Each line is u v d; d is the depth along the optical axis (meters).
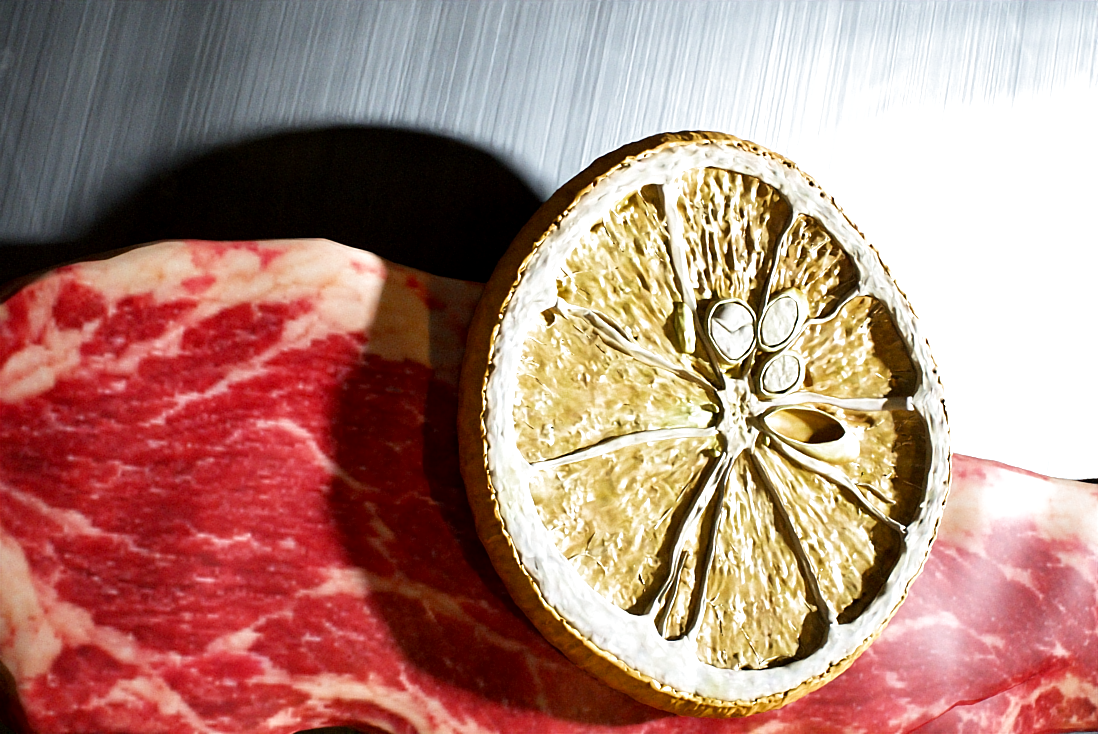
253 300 0.150
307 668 0.151
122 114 0.154
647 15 0.177
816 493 0.171
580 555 0.159
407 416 0.155
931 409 0.177
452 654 0.157
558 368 0.159
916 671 0.178
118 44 0.154
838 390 0.173
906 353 0.176
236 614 0.148
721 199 0.168
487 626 0.158
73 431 0.142
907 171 0.191
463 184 0.169
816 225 0.173
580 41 0.174
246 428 0.149
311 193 0.162
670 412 0.164
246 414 0.149
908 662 0.178
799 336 0.171
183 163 0.157
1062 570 0.189
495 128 0.170
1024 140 0.199
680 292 0.166
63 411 0.142
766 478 0.168
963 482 0.183
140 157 0.155
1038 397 0.199
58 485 0.141
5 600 0.140
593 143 0.175
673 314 0.165
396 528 0.155
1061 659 0.189
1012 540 0.186
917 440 0.177
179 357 0.147
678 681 0.161
